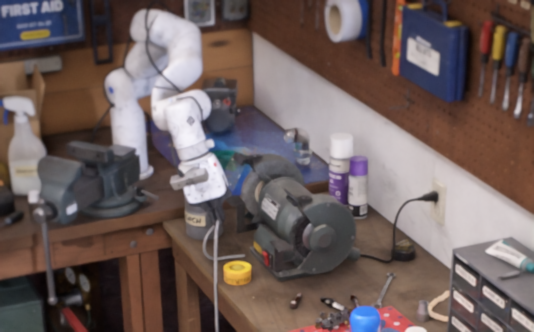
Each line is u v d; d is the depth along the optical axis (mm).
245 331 3087
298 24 3728
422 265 3230
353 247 3131
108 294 4342
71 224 3388
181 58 3133
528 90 2696
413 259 3261
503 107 2732
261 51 4102
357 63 3422
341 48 3494
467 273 2770
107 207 3424
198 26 4038
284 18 3814
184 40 3169
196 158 3039
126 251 3505
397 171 3389
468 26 2865
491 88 2829
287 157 3815
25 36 3723
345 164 3500
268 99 4130
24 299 3591
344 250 3093
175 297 4474
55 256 3421
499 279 2678
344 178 3520
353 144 3606
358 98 3460
